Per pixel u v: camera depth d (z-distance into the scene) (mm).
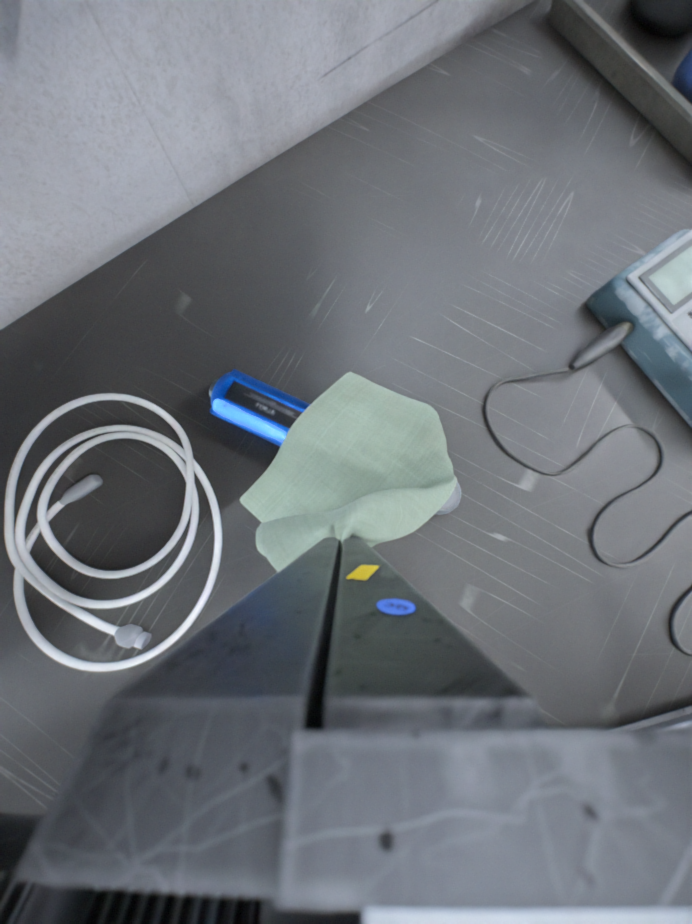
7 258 246
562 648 233
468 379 259
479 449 252
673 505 245
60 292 273
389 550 243
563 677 230
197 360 264
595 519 243
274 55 240
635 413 254
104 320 270
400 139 289
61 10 168
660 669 230
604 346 235
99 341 267
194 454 254
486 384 259
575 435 252
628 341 250
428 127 290
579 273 270
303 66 257
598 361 260
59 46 177
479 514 246
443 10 284
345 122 292
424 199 281
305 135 307
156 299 271
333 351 264
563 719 227
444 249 274
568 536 243
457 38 314
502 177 283
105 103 208
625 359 260
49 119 199
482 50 300
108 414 259
